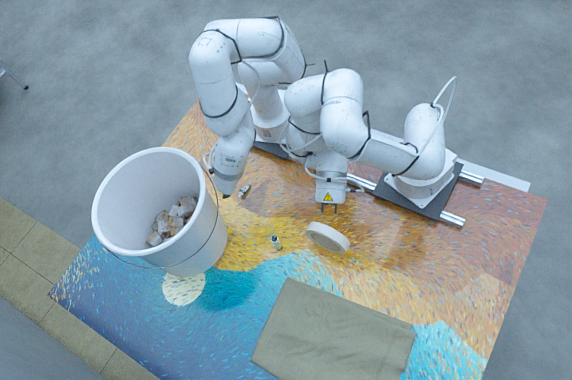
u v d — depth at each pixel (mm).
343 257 1127
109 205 1078
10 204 2585
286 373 998
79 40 3211
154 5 3233
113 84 2910
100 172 2568
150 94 2796
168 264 1065
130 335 1140
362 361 985
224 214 1258
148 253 945
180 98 2726
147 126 2669
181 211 1150
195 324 1120
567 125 2123
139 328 1144
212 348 1082
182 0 3195
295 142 1020
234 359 1059
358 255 1121
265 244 1187
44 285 2275
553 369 1658
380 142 815
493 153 2130
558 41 2367
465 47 2473
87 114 2823
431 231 1113
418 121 915
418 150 858
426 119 910
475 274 1042
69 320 2151
